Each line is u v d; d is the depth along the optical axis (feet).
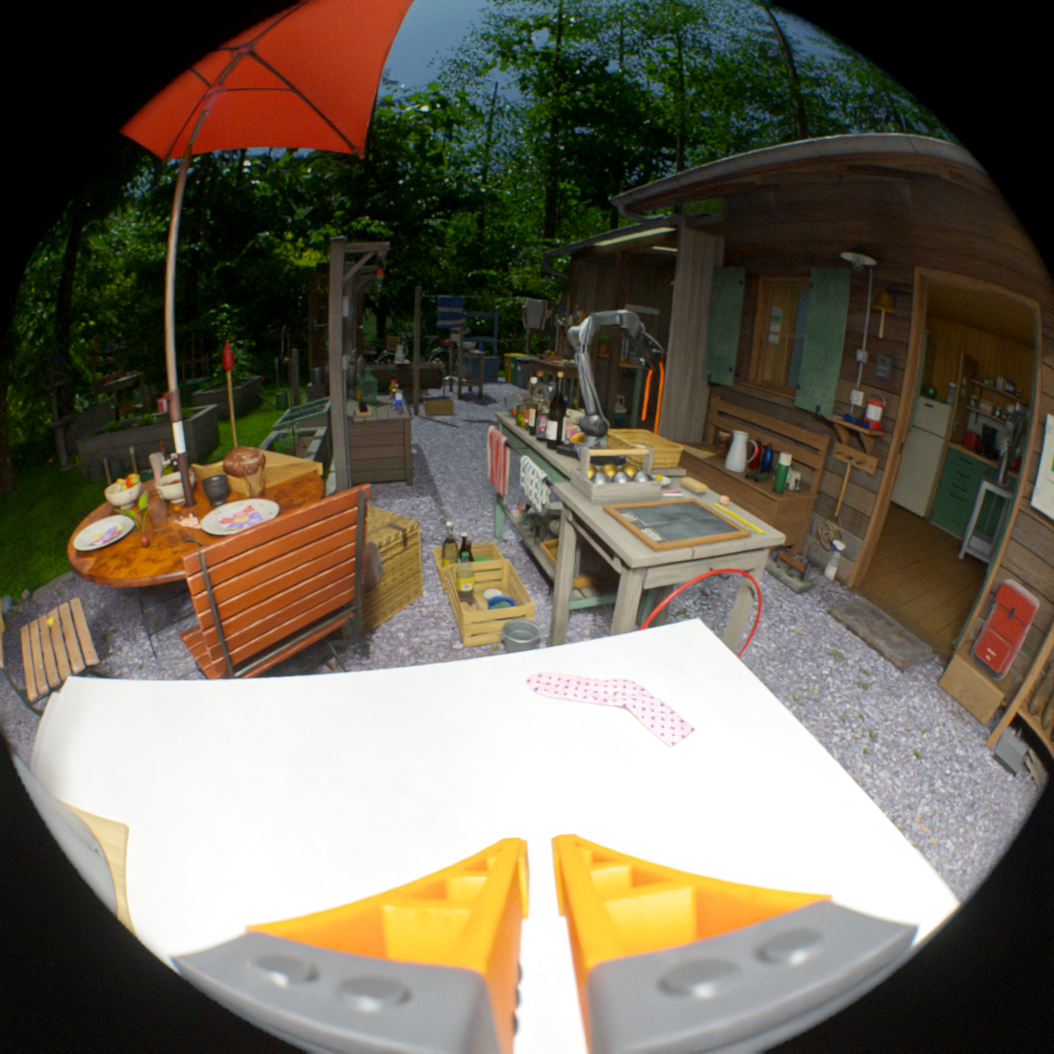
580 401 19.829
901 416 6.537
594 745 1.986
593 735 2.043
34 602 5.020
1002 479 8.282
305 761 1.717
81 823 0.824
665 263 20.203
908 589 8.044
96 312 23.845
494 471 7.923
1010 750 3.428
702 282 10.430
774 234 8.482
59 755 1.152
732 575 8.480
